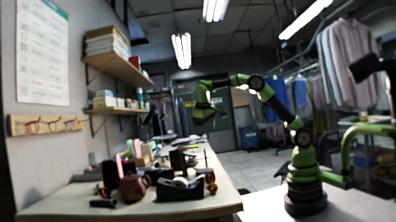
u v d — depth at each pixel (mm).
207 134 5893
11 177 531
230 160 4757
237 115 5845
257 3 3041
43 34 771
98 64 1303
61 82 920
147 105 2343
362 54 1381
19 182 560
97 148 1258
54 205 585
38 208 557
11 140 558
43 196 661
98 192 708
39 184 655
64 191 744
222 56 5895
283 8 3215
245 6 3105
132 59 1969
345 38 1396
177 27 3662
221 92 5926
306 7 3171
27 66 665
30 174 618
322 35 1588
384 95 2412
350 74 367
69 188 787
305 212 614
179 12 3090
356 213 540
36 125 678
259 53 5914
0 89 539
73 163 941
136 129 2290
